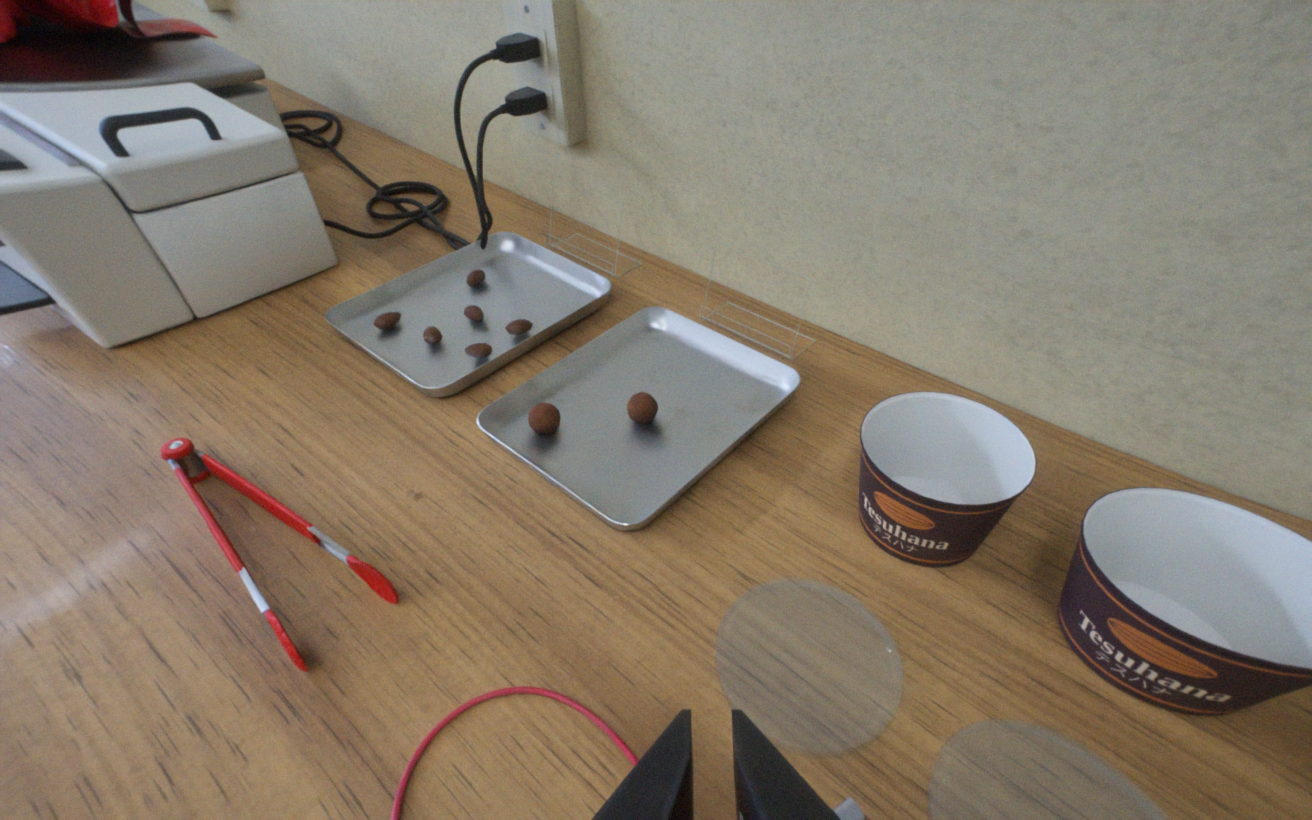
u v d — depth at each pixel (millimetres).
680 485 483
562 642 401
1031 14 419
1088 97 420
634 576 432
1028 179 459
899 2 457
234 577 439
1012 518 464
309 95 1045
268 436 529
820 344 604
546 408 509
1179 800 349
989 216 485
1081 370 499
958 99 462
